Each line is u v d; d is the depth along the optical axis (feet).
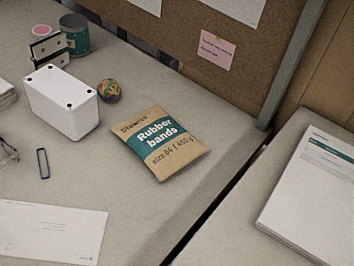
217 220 1.880
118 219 2.213
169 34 2.969
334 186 2.037
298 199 1.951
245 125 2.895
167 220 2.242
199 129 2.812
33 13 3.719
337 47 2.194
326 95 2.436
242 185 2.050
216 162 2.601
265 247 1.802
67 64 3.199
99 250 2.060
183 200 2.353
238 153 2.682
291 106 2.685
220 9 2.488
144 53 3.430
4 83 2.736
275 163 2.188
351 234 1.834
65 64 3.179
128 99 2.965
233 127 2.865
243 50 2.567
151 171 2.488
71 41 3.126
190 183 2.452
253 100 2.780
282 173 2.104
